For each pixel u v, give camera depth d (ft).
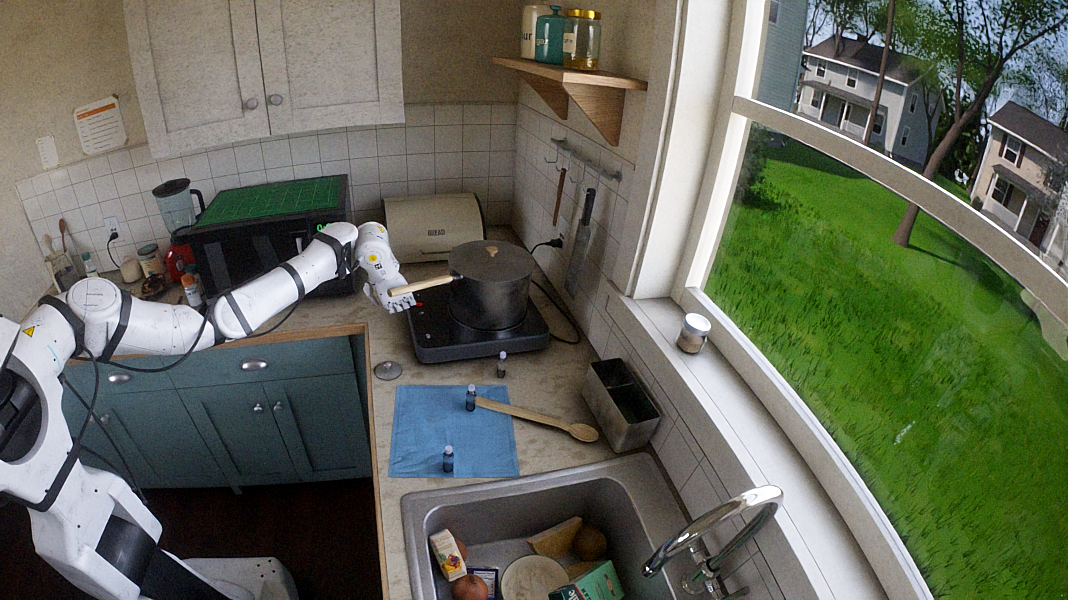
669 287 3.119
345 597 4.820
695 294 2.880
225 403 4.741
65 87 3.742
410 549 2.444
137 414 4.671
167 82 3.325
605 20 2.692
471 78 4.677
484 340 3.654
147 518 2.386
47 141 4.074
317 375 4.626
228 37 3.199
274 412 4.891
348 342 4.409
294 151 4.936
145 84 3.259
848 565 1.339
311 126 3.870
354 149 5.044
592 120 2.843
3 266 4.928
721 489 2.183
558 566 2.712
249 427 5.036
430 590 2.241
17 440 1.391
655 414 2.843
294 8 3.151
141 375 4.284
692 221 2.758
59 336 1.680
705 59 2.028
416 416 3.295
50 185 4.434
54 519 1.644
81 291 1.849
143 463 5.217
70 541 1.686
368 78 3.684
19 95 3.575
